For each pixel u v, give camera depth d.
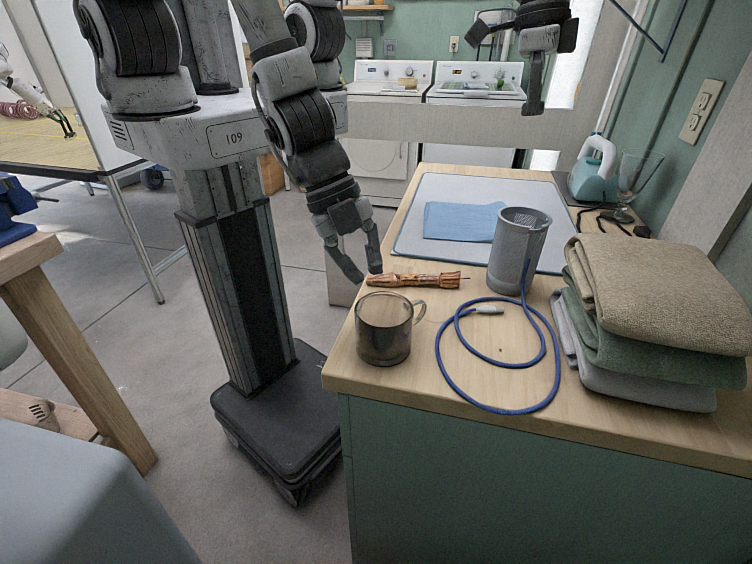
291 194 3.451
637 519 0.498
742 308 0.389
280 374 1.310
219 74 0.724
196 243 0.913
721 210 0.611
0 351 0.176
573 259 0.515
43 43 2.733
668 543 0.511
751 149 0.565
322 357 1.388
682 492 0.446
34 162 1.717
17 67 2.762
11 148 1.926
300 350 1.419
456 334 0.553
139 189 3.569
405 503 0.635
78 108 1.460
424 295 0.635
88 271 2.344
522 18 0.466
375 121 1.433
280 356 1.285
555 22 0.455
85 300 2.090
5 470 0.283
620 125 1.101
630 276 0.430
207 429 1.410
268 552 1.076
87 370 0.998
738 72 0.639
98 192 3.504
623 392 0.443
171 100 0.574
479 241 0.784
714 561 0.508
